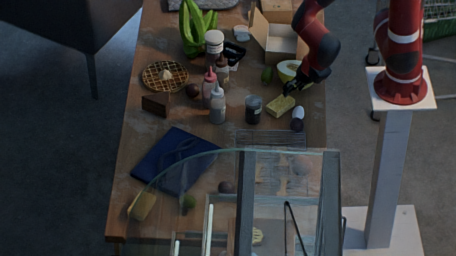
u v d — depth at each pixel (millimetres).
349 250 4776
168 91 4069
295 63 4201
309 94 4166
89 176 5090
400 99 4137
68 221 4892
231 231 3296
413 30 3692
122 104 5438
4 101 5445
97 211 4937
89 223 4886
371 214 4643
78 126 5324
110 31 5289
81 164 5143
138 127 4029
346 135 5301
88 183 5058
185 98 4143
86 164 5144
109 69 5622
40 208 4944
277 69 4152
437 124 5362
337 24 5902
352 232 4850
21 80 5557
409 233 4847
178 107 4107
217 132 4015
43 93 5489
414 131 5325
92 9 5064
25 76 5579
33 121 5345
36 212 4926
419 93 4162
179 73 4217
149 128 4026
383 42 3846
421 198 5013
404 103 4122
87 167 5130
